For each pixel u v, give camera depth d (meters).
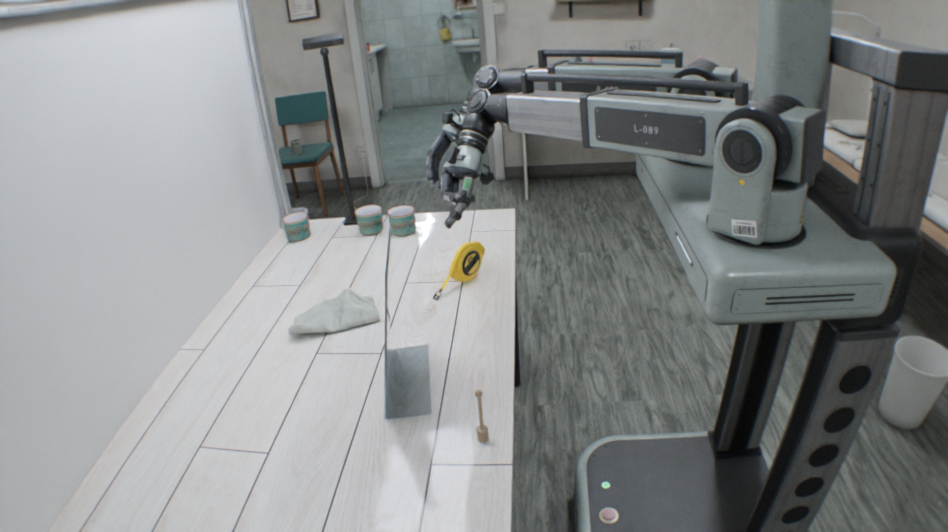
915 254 0.641
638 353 2.199
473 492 0.803
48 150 0.798
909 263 0.648
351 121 4.072
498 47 3.739
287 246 1.679
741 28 3.506
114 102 0.977
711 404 1.882
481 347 1.135
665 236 3.123
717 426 1.376
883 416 1.650
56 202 0.823
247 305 1.370
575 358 2.215
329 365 1.120
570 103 0.869
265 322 1.290
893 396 1.589
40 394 0.757
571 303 2.585
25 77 0.730
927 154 0.599
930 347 1.590
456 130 1.164
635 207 3.534
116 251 0.996
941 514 1.265
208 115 1.359
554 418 1.921
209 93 1.359
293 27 3.739
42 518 0.716
